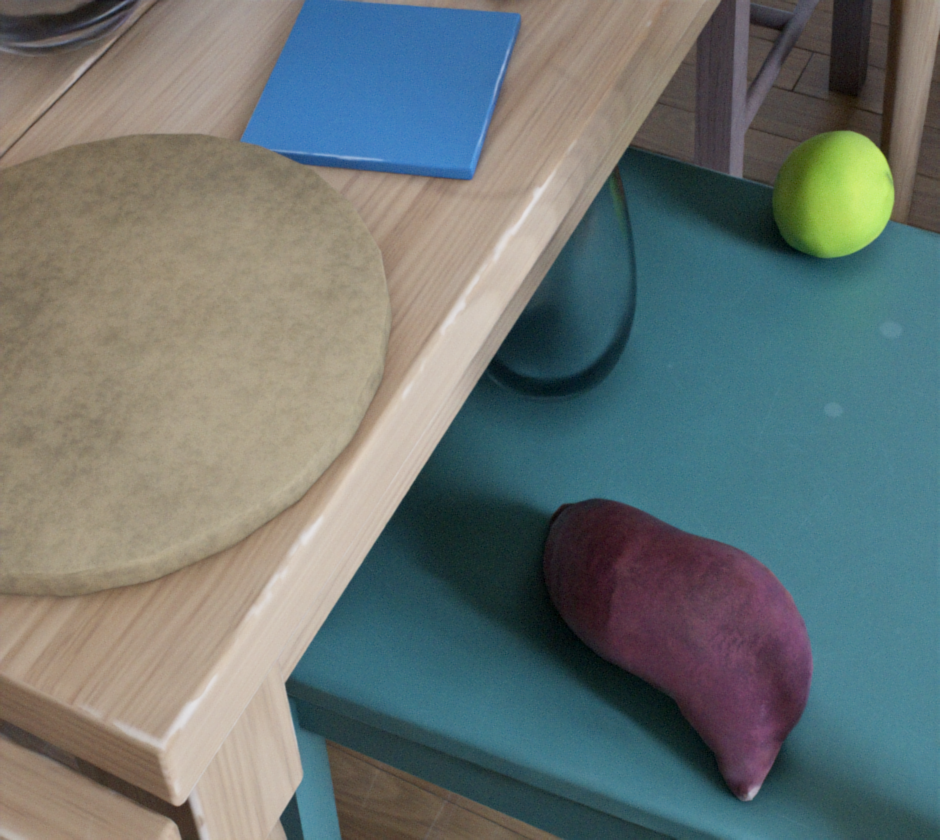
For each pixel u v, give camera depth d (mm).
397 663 834
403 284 561
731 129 1428
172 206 581
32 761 481
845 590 843
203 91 642
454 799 1322
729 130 1429
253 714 573
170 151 602
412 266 567
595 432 926
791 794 769
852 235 964
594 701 811
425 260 568
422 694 821
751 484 893
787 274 999
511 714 809
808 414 923
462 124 608
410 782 1336
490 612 850
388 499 659
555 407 941
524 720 806
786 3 2002
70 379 528
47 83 653
